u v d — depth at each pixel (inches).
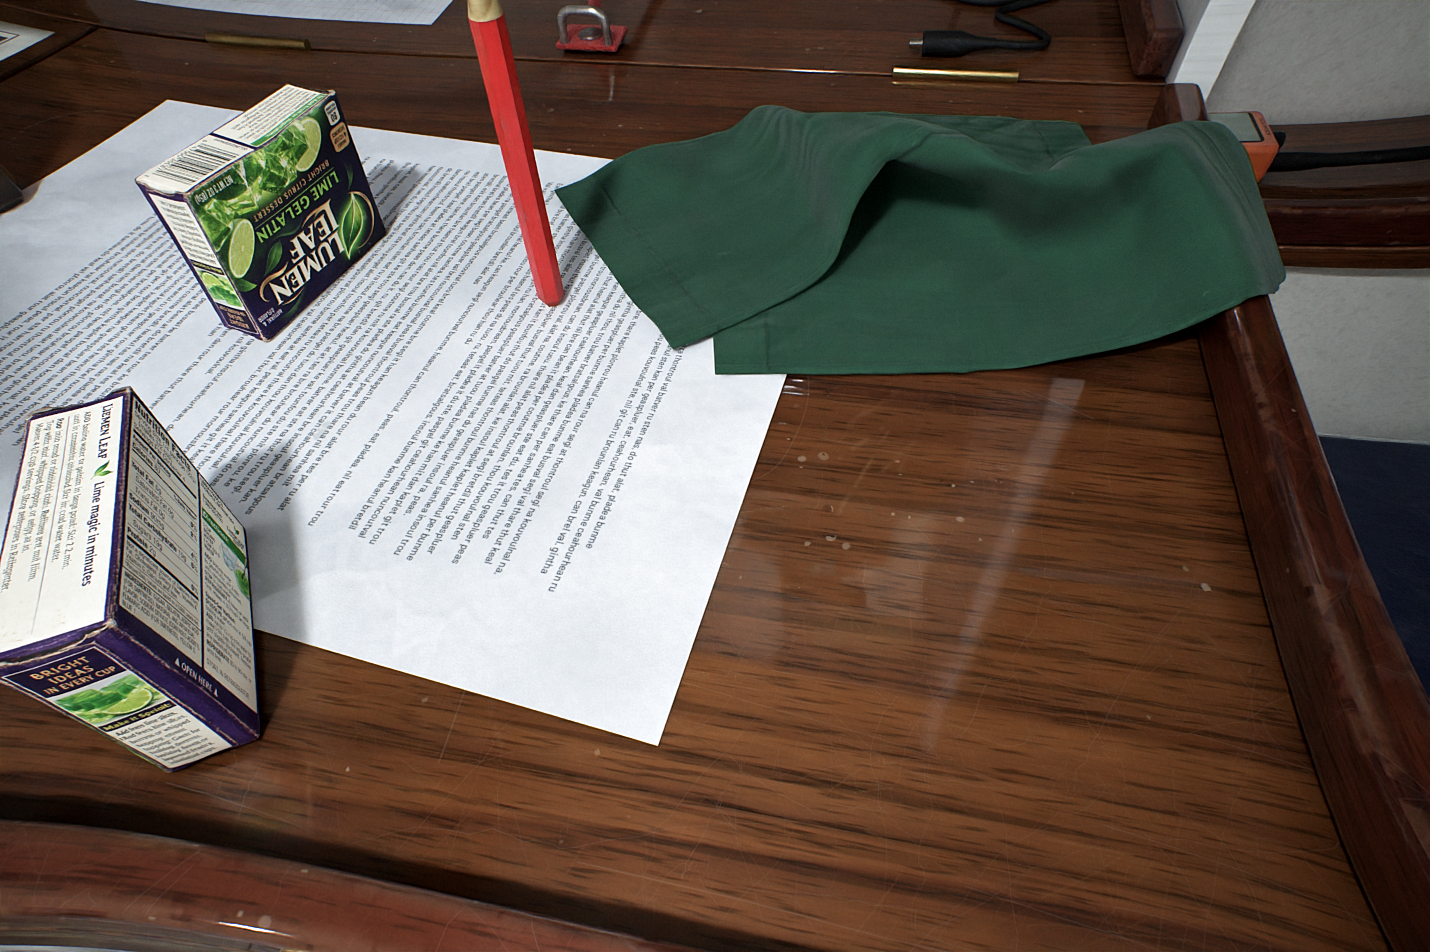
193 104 20.35
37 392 14.13
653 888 8.83
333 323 14.91
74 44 22.37
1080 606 10.66
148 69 21.59
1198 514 11.46
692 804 9.35
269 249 14.03
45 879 8.30
